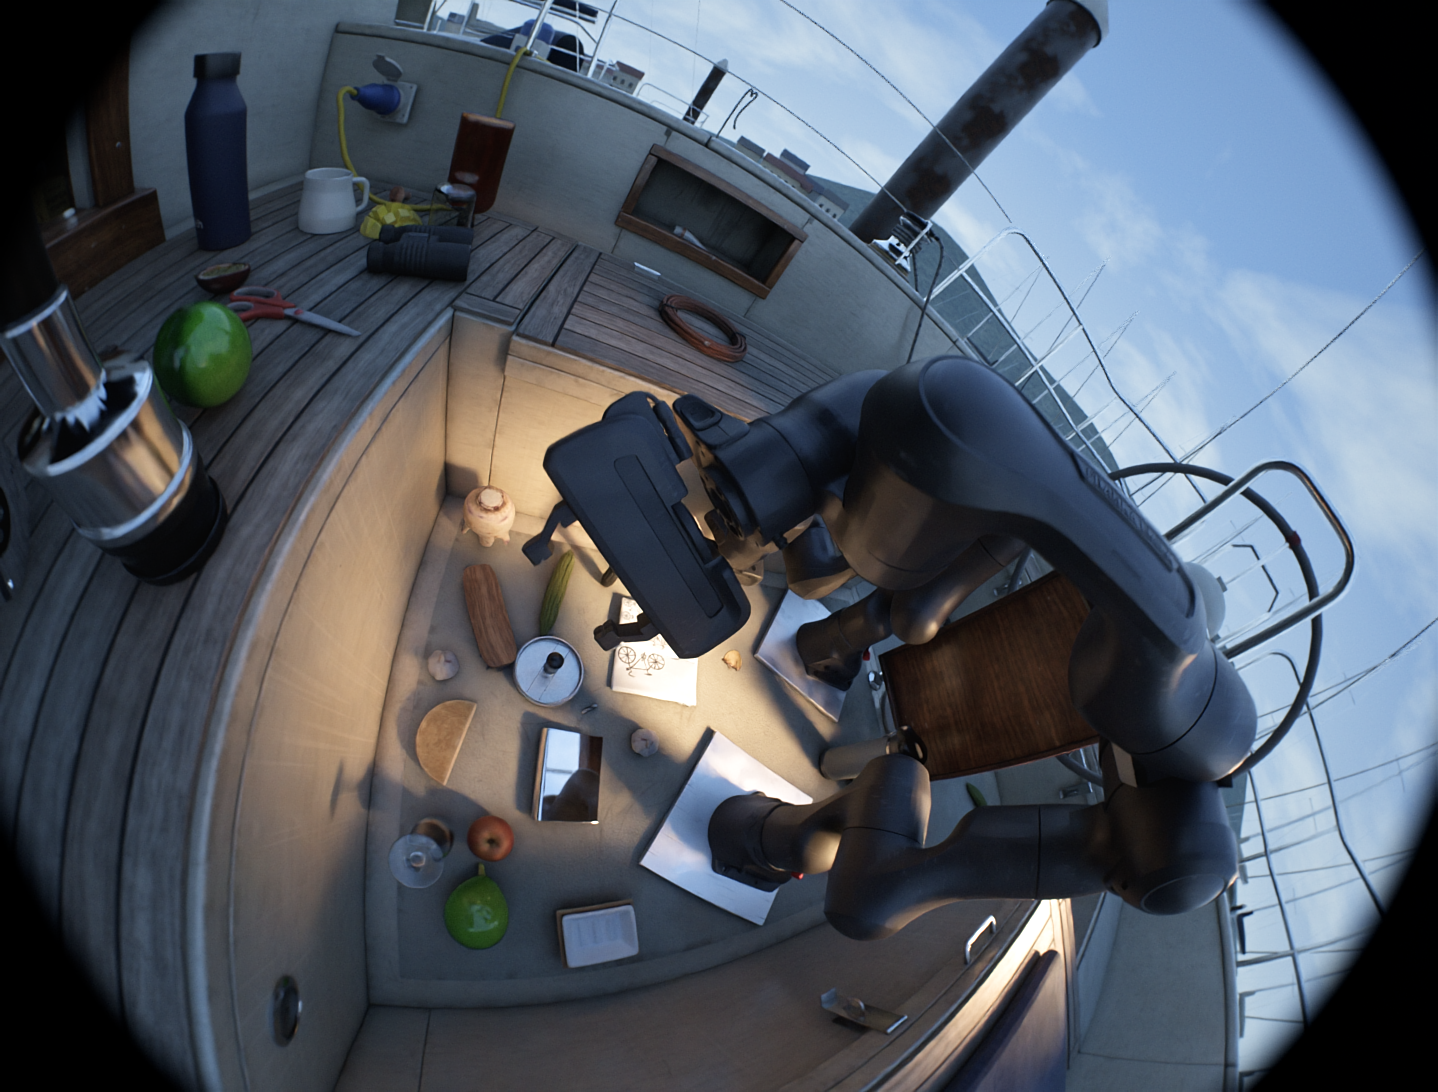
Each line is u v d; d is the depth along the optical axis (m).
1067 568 0.142
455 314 0.394
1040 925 0.326
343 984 0.149
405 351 0.321
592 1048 0.221
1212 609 0.371
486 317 0.415
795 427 0.255
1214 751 0.109
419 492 0.496
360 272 0.327
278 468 0.193
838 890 0.318
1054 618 0.604
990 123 1.011
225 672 0.124
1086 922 0.412
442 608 0.570
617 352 0.509
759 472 0.243
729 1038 0.250
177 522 0.103
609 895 0.454
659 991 0.365
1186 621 0.111
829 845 0.429
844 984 0.337
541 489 0.702
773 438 0.250
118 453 0.055
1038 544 0.147
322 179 0.253
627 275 0.693
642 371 0.514
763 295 0.867
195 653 0.110
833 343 1.003
